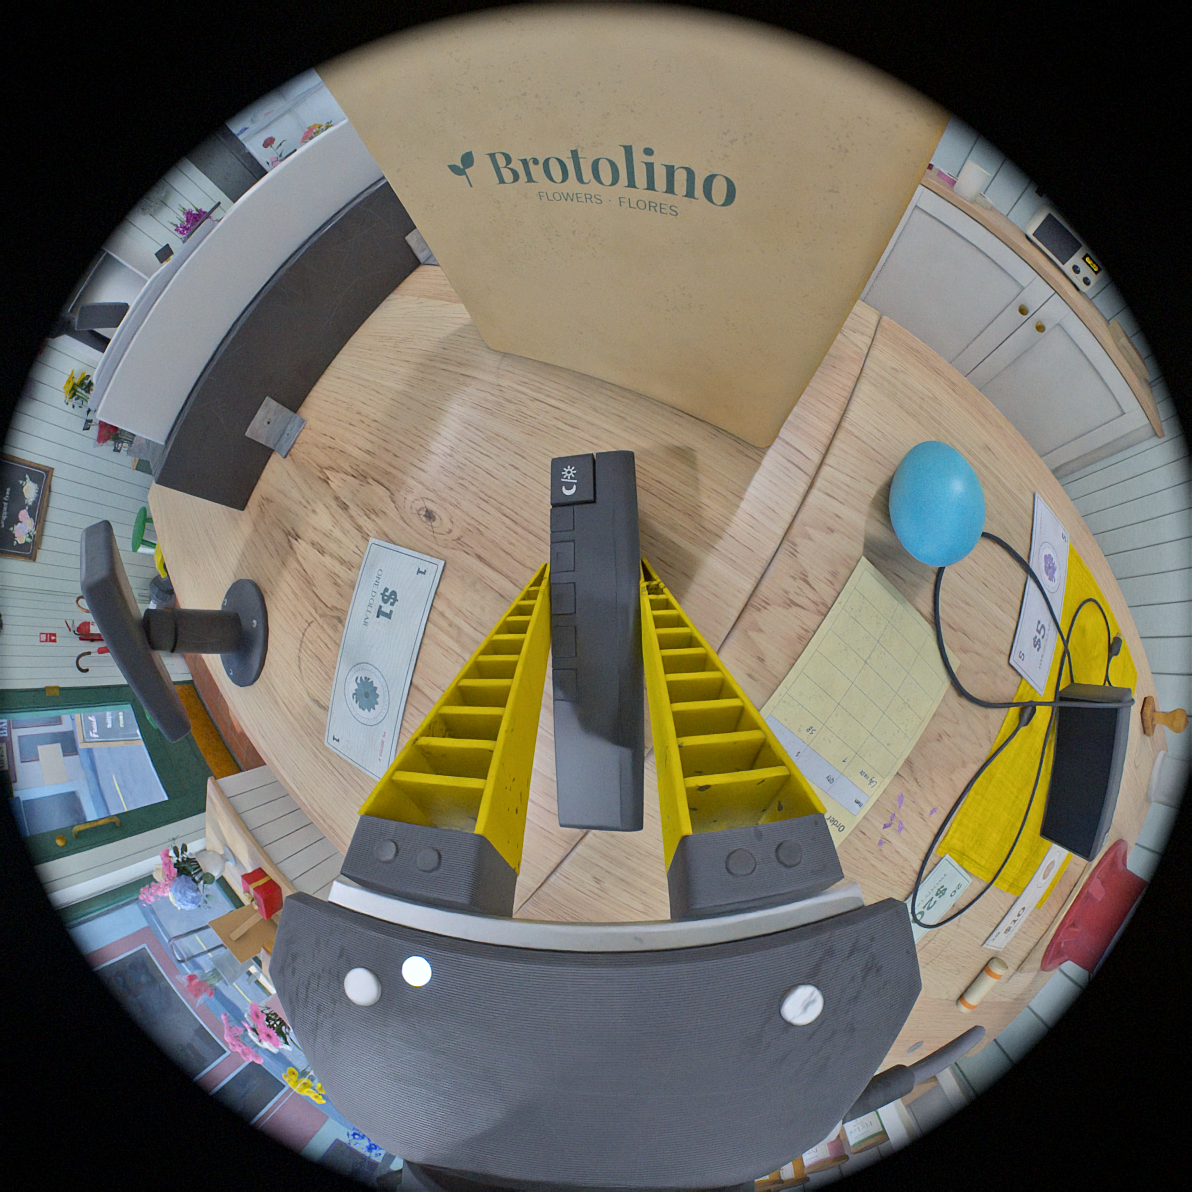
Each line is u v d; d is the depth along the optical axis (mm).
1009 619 152
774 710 175
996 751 144
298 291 161
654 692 87
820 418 181
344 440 227
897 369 173
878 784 162
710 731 77
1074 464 485
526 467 203
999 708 150
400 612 207
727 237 72
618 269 107
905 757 160
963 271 377
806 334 94
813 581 177
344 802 210
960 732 156
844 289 68
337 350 236
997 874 131
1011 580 153
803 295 79
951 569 163
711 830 70
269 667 226
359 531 218
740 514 185
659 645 98
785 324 96
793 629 178
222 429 180
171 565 273
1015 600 152
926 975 133
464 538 205
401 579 208
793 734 172
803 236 58
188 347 114
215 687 1404
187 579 261
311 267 153
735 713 73
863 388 177
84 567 69
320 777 214
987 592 157
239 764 1343
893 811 160
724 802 61
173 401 129
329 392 236
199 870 641
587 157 57
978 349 547
